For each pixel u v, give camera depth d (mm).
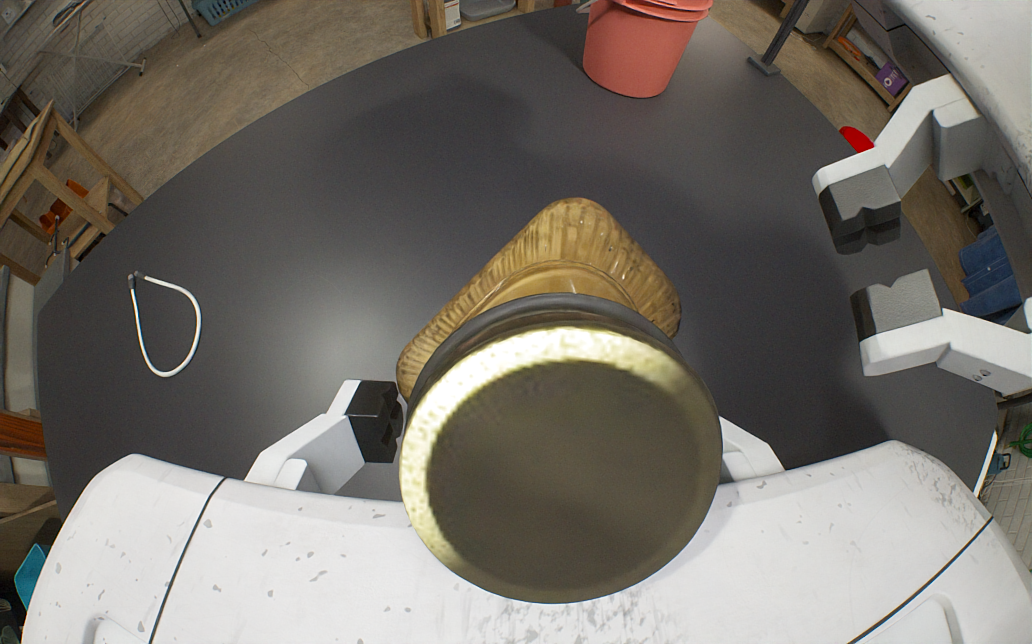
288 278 406
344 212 439
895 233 60
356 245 425
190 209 431
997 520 762
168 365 356
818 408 396
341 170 461
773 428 385
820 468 59
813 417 391
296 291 402
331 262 416
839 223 62
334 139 479
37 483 408
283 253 416
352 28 1637
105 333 356
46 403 298
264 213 434
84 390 323
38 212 1164
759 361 411
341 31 1628
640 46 441
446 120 498
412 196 451
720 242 461
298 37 1618
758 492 57
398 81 525
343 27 1643
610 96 537
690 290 434
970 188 1637
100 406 321
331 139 479
